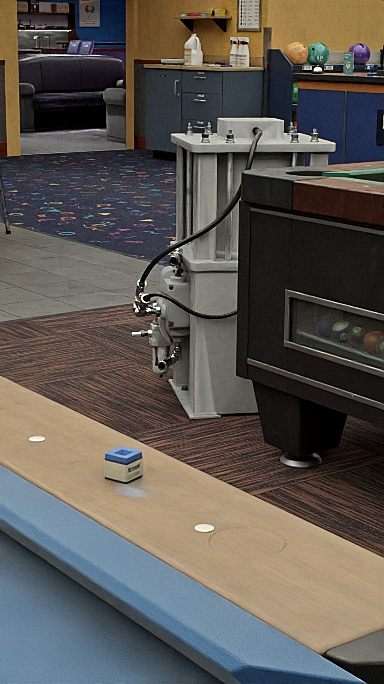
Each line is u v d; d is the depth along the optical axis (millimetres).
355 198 2896
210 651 719
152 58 12495
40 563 929
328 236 3020
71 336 4832
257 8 11052
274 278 3212
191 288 3771
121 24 25711
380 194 2830
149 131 11856
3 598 871
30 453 1045
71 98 15433
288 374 3214
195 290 3709
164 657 790
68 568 857
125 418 3799
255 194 3197
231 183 3678
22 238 7165
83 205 8591
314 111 9024
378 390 2950
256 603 771
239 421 3779
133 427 3712
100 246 6915
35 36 24567
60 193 9238
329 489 3215
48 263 6383
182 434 3650
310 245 3079
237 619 751
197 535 876
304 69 10940
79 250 6780
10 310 5280
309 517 3026
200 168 3634
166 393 4070
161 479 986
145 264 6379
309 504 3111
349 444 3574
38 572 914
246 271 3298
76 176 10372
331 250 3018
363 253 2928
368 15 11680
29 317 5152
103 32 25494
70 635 818
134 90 12763
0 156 11993
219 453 3486
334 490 3209
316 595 783
